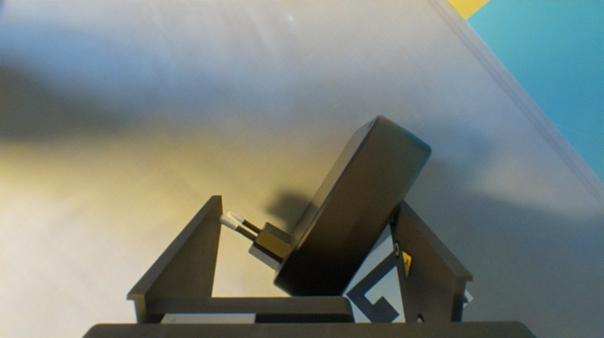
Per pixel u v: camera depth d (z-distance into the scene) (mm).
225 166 191
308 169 192
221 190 191
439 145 195
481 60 196
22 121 186
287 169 192
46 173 187
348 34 192
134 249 189
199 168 190
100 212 188
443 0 194
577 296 200
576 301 200
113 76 187
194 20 189
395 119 194
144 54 188
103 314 189
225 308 85
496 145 197
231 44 190
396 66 194
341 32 192
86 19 186
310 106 192
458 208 196
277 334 70
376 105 193
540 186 198
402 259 137
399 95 194
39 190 187
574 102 174
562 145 198
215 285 191
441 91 195
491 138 197
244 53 190
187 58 189
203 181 190
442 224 196
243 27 190
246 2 190
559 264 200
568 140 197
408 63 194
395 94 194
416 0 193
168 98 189
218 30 189
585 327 201
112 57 187
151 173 189
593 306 201
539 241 199
